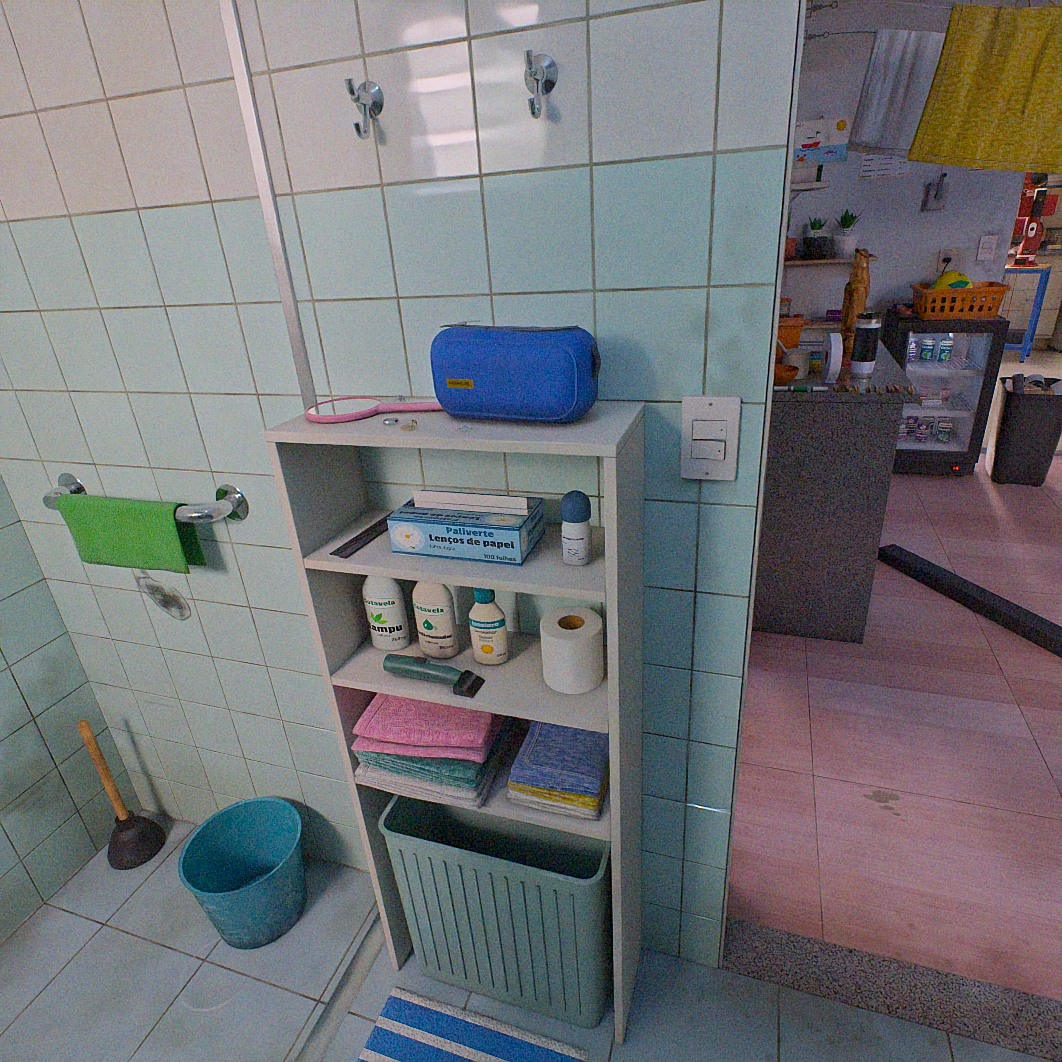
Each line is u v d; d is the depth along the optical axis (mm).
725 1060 1239
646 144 805
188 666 1536
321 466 1033
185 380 1188
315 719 1469
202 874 1525
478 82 835
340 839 1632
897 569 2811
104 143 1039
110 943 1528
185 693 1584
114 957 1497
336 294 1020
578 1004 1263
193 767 1709
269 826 1623
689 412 915
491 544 937
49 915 1602
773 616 2430
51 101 1038
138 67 970
